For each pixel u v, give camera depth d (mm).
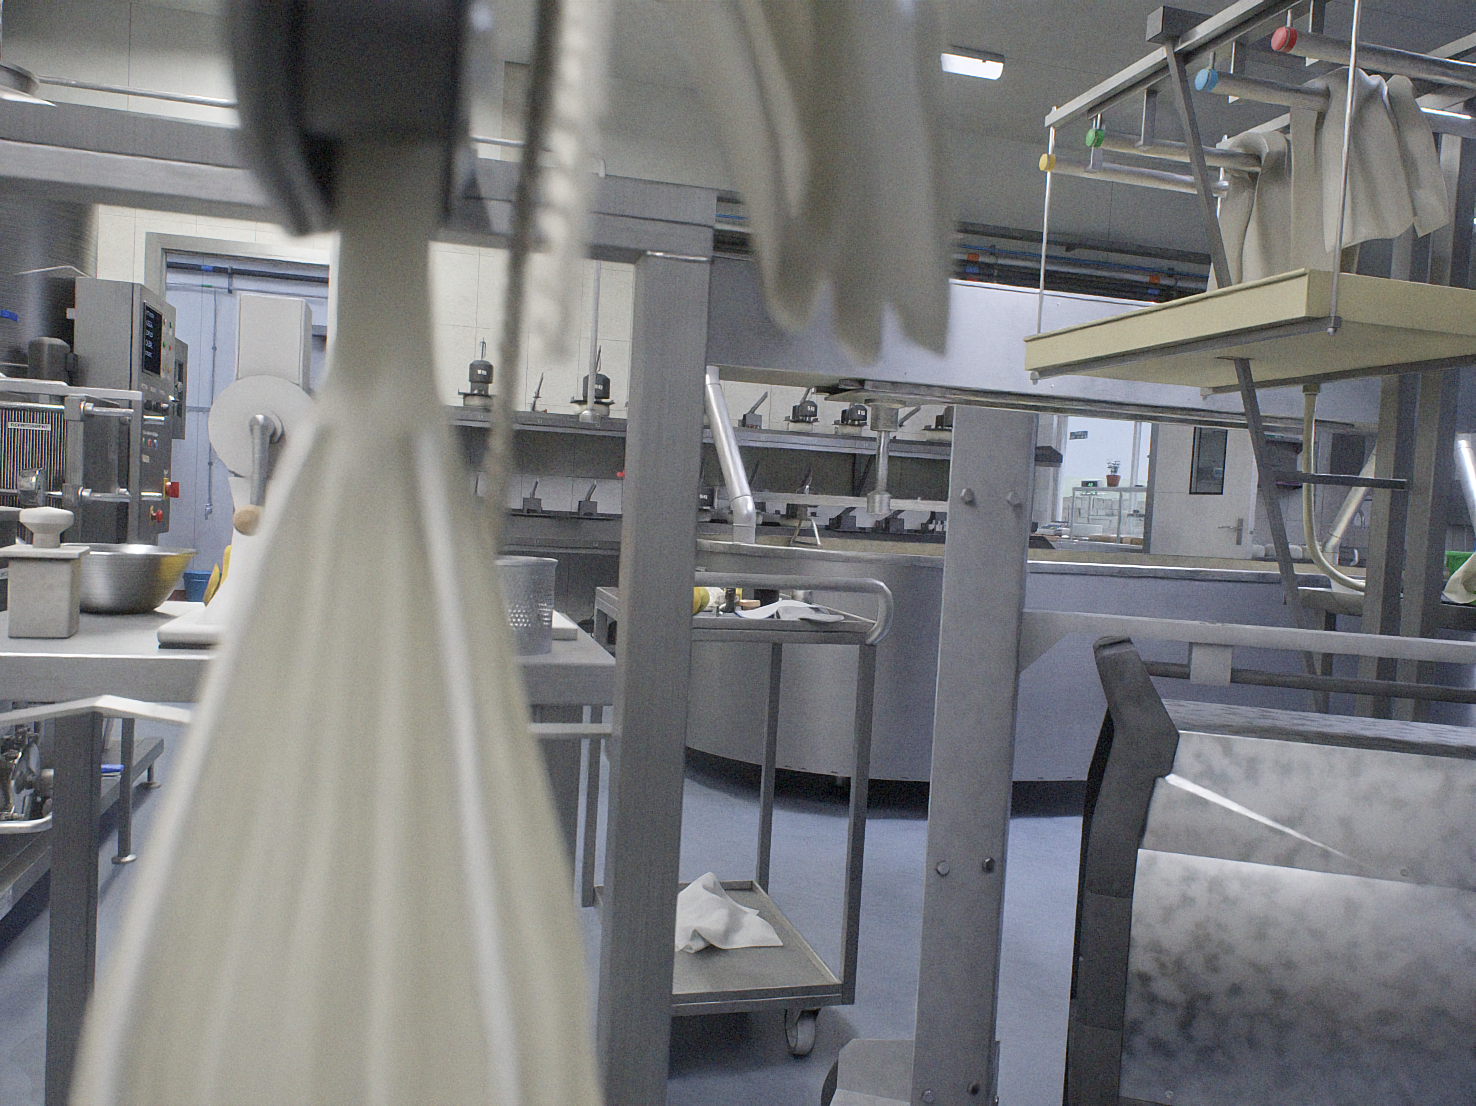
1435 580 2719
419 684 145
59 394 2882
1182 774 1300
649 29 5882
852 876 2059
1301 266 2504
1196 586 4018
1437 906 1217
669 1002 706
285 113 123
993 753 1409
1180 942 1288
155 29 5950
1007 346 4444
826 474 7077
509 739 151
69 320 3270
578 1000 170
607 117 6590
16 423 2753
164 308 3543
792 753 3853
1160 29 2506
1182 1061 1292
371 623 141
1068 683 3907
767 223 197
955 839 1396
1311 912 1251
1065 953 2727
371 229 149
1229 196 2886
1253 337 2259
